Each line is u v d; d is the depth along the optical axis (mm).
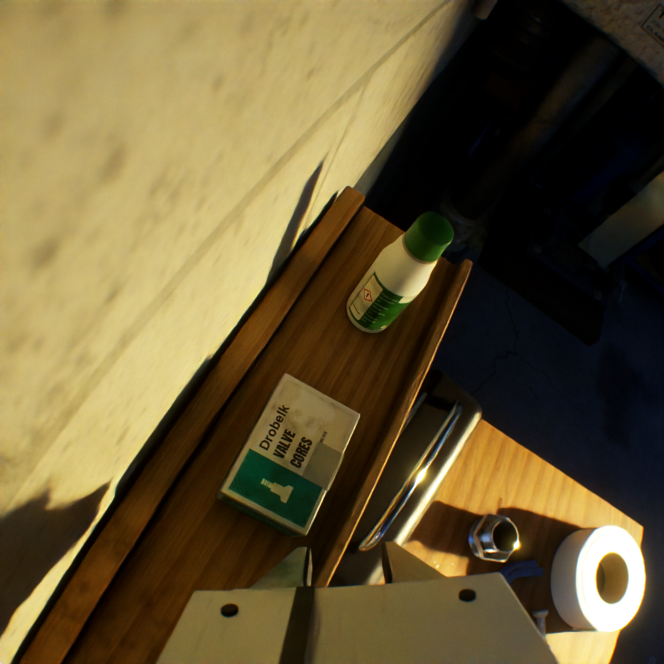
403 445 472
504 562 623
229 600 165
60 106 52
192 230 125
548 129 696
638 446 2002
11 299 66
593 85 608
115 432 171
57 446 121
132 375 152
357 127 271
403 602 157
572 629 610
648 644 1635
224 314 242
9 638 169
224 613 155
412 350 341
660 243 2251
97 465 172
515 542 595
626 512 1842
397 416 302
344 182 380
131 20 52
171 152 87
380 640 137
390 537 433
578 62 585
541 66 1189
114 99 61
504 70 637
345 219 355
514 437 1800
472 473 660
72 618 209
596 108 1014
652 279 2221
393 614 151
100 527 246
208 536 255
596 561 605
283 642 128
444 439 449
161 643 226
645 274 2223
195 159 100
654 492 1936
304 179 226
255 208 175
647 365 2230
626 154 1957
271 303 309
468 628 138
